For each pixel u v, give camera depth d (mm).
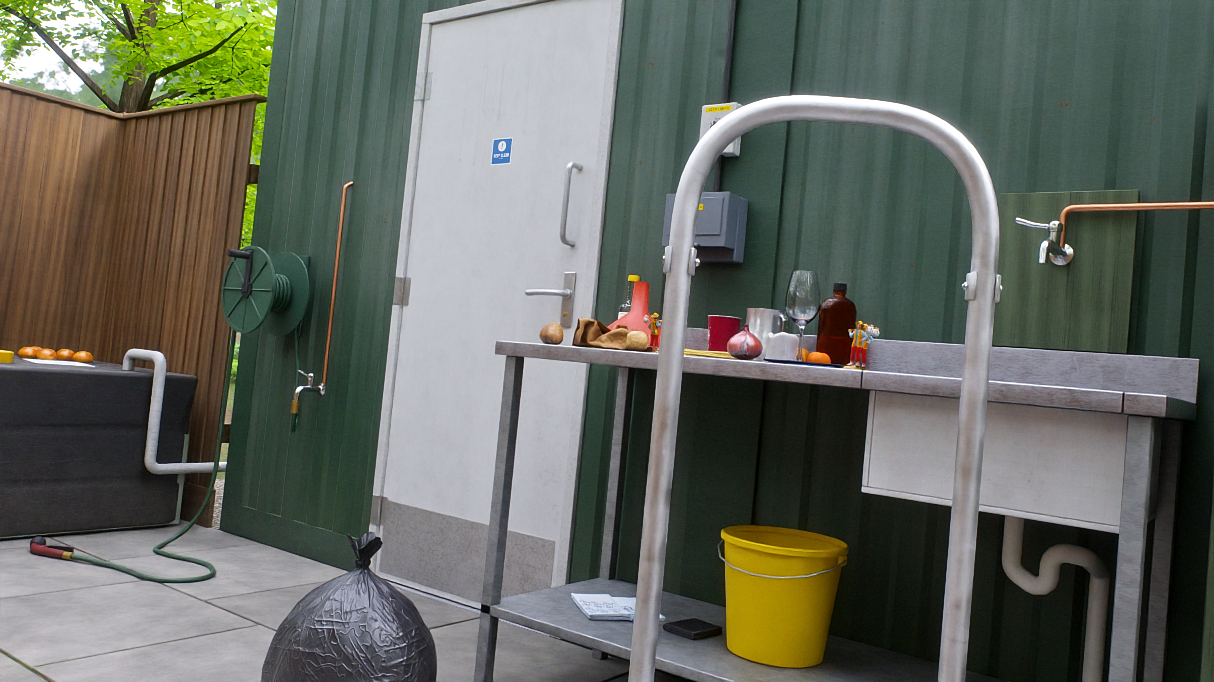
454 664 2475
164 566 3191
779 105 1191
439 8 3371
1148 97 2012
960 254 2215
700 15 2707
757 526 2221
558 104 2992
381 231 3452
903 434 1762
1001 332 2115
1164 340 1944
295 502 3603
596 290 2840
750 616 1996
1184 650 1887
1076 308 2028
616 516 2649
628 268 2779
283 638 1849
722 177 2601
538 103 3043
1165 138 1975
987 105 2209
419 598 3095
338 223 3585
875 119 1188
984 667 2094
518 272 3030
